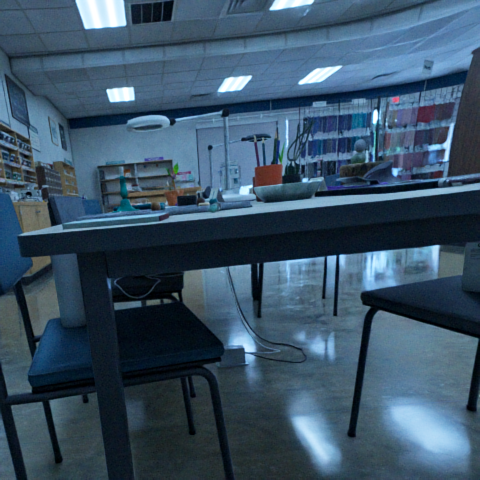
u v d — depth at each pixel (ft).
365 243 1.933
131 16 16.669
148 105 31.780
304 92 32.687
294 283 10.821
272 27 19.213
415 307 3.117
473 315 2.791
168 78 22.963
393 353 5.910
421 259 12.352
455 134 13.685
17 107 19.972
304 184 2.768
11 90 19.302
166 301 10.198
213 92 29.769
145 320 3.385
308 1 17.291
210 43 19.857
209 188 4.822
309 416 4.489
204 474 3.712
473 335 2.761
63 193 27.259
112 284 5.100
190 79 23.583
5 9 15.421
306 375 5.466
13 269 2.769
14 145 17.832
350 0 17.894
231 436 4.248
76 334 3.187
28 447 4.410
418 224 1.921
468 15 20.963
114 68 20.455
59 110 30.686
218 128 34.576
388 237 1.930
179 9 16.435
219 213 1.985
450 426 4.119
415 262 12.006
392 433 4.065
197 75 22.913
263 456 3.886
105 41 18.772
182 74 22.480
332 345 6.405
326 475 3.560
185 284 12.036
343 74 28.694
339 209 1.651
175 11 16.543
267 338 6.961
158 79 22.986
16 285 3.546
